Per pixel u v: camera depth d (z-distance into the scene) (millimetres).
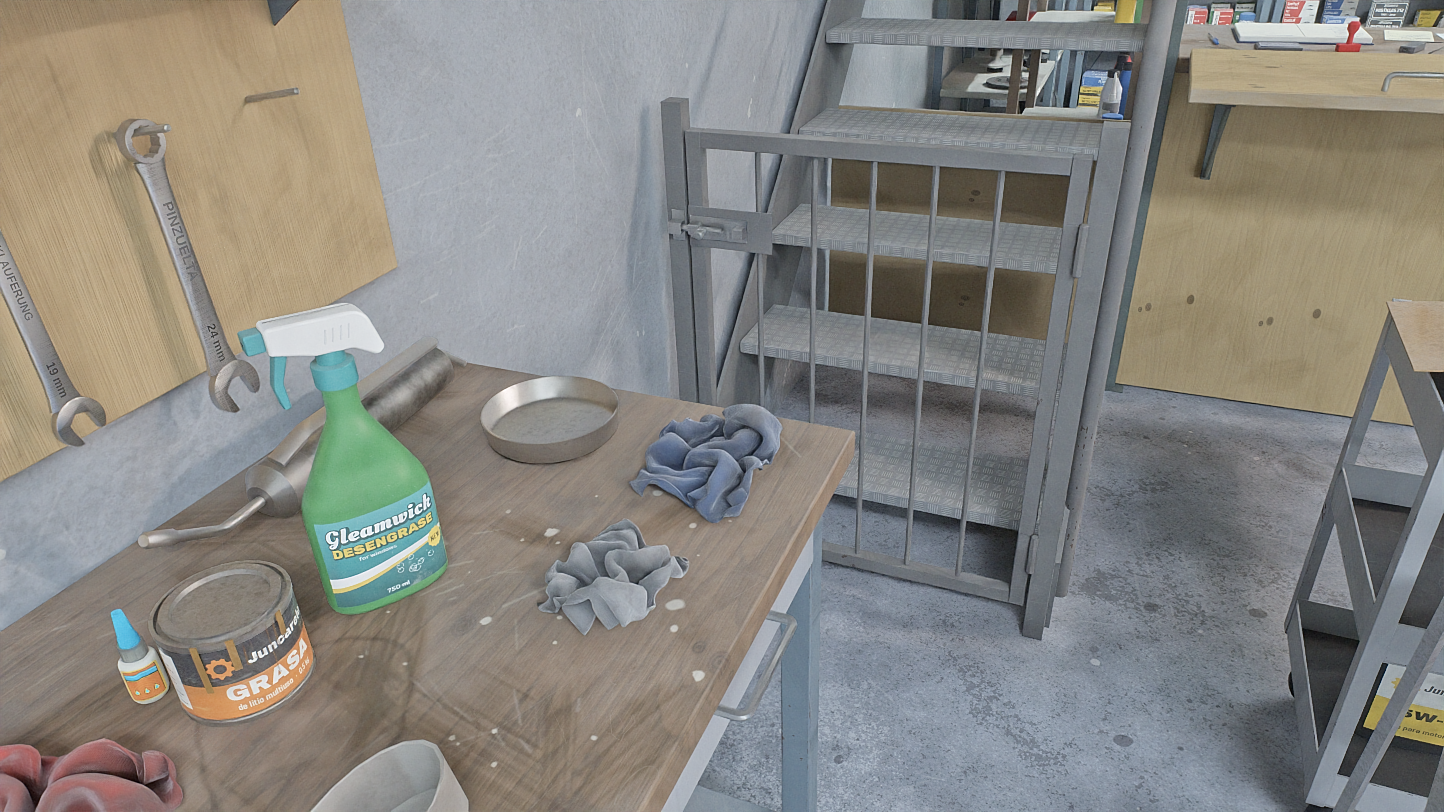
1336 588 2127
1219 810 1656
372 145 1182
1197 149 2550
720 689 777
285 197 1048
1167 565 2211
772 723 1850
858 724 1841
